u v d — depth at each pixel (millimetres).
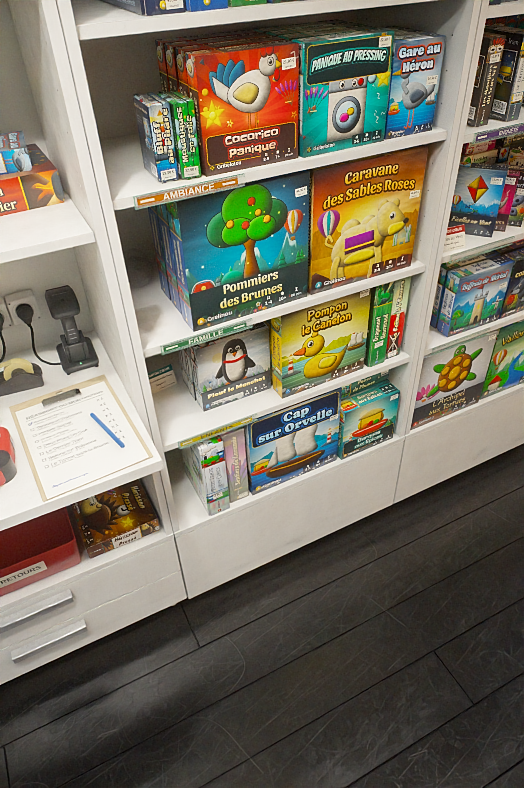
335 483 1823
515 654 1744
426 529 2105
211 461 1503
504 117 1347
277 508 1753
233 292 1254
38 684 1721
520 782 1490
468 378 1856
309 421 1614
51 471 1159
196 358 1386
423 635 1799
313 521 1892
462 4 1122
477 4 1104
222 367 1440
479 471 2311
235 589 1942
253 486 1664
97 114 1261
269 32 1117
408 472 1997
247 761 1548
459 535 2080
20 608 1475
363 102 1139
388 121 1196
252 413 1488
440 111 1260
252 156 1100
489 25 1437
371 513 2042
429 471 2063
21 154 1065
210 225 1136
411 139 1226
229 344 1408
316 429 1650
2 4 1080
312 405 1580
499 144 1622
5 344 1466
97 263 1114
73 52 846
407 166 1280
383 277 1424
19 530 1614
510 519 2127
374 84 1128
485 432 2090
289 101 1071
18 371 1336
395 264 1436
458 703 1643
